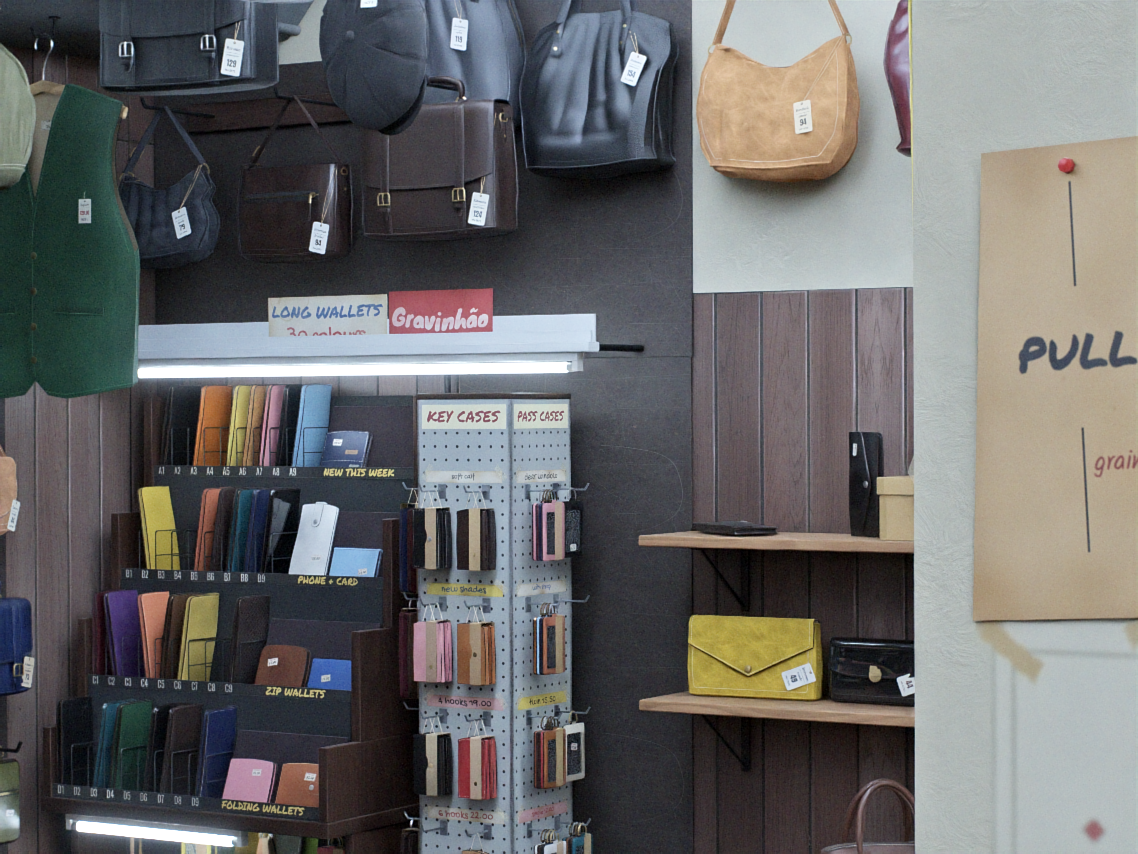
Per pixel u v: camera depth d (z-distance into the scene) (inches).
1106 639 59.31
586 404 211.20
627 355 209.15
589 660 211.30
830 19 200.18
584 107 205.95
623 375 209.45
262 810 206.58
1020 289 60.15
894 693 193.45
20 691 212.86
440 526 201.26
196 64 182.09
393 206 207.82
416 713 212.78
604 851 210.77
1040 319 59.91
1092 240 59.27
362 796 206.78
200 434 225.48
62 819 223.79
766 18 202.91
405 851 206.37
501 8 210.30
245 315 228.33
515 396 200.69
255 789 208.69
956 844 61.20
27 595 220.31
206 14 180.94
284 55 226.23
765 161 197.21
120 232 203.08
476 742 199.35
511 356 204.98
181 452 228.88
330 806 203.38
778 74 198.17
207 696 214.52
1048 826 60.05
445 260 217.79
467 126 204.42
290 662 212.21
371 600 211.29
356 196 222.27
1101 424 59.21
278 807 205.79
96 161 203.92
